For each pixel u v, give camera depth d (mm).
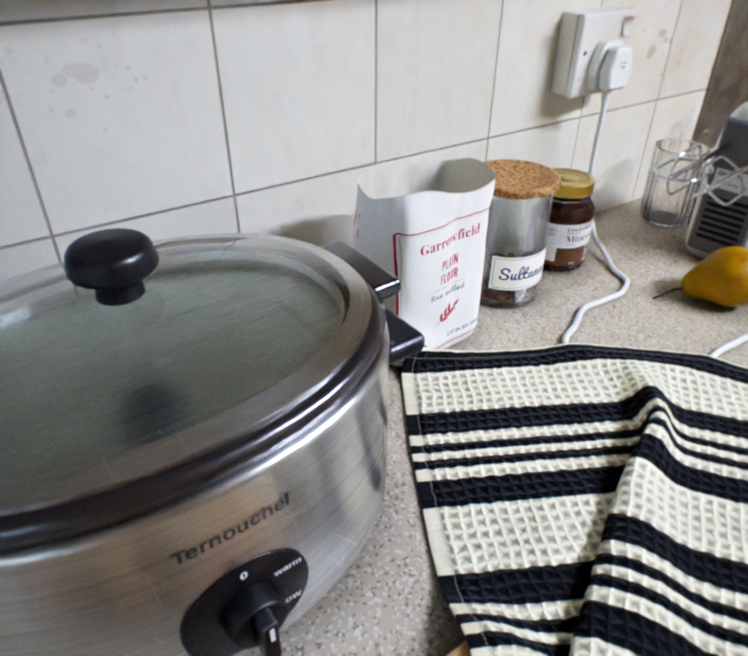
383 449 381
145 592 268
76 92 442
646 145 861
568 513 433
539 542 413
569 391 541
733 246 650
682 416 515
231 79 499
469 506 438
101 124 461
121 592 262
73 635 266
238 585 298
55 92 435
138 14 440
